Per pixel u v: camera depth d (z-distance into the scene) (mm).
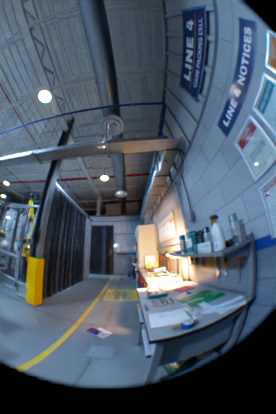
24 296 1514
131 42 2489
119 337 751
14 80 3179
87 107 4419
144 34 2205
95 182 8626
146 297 810
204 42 503
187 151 1383
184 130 1435
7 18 1200
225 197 729
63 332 778
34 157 1773
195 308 388
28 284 1644
